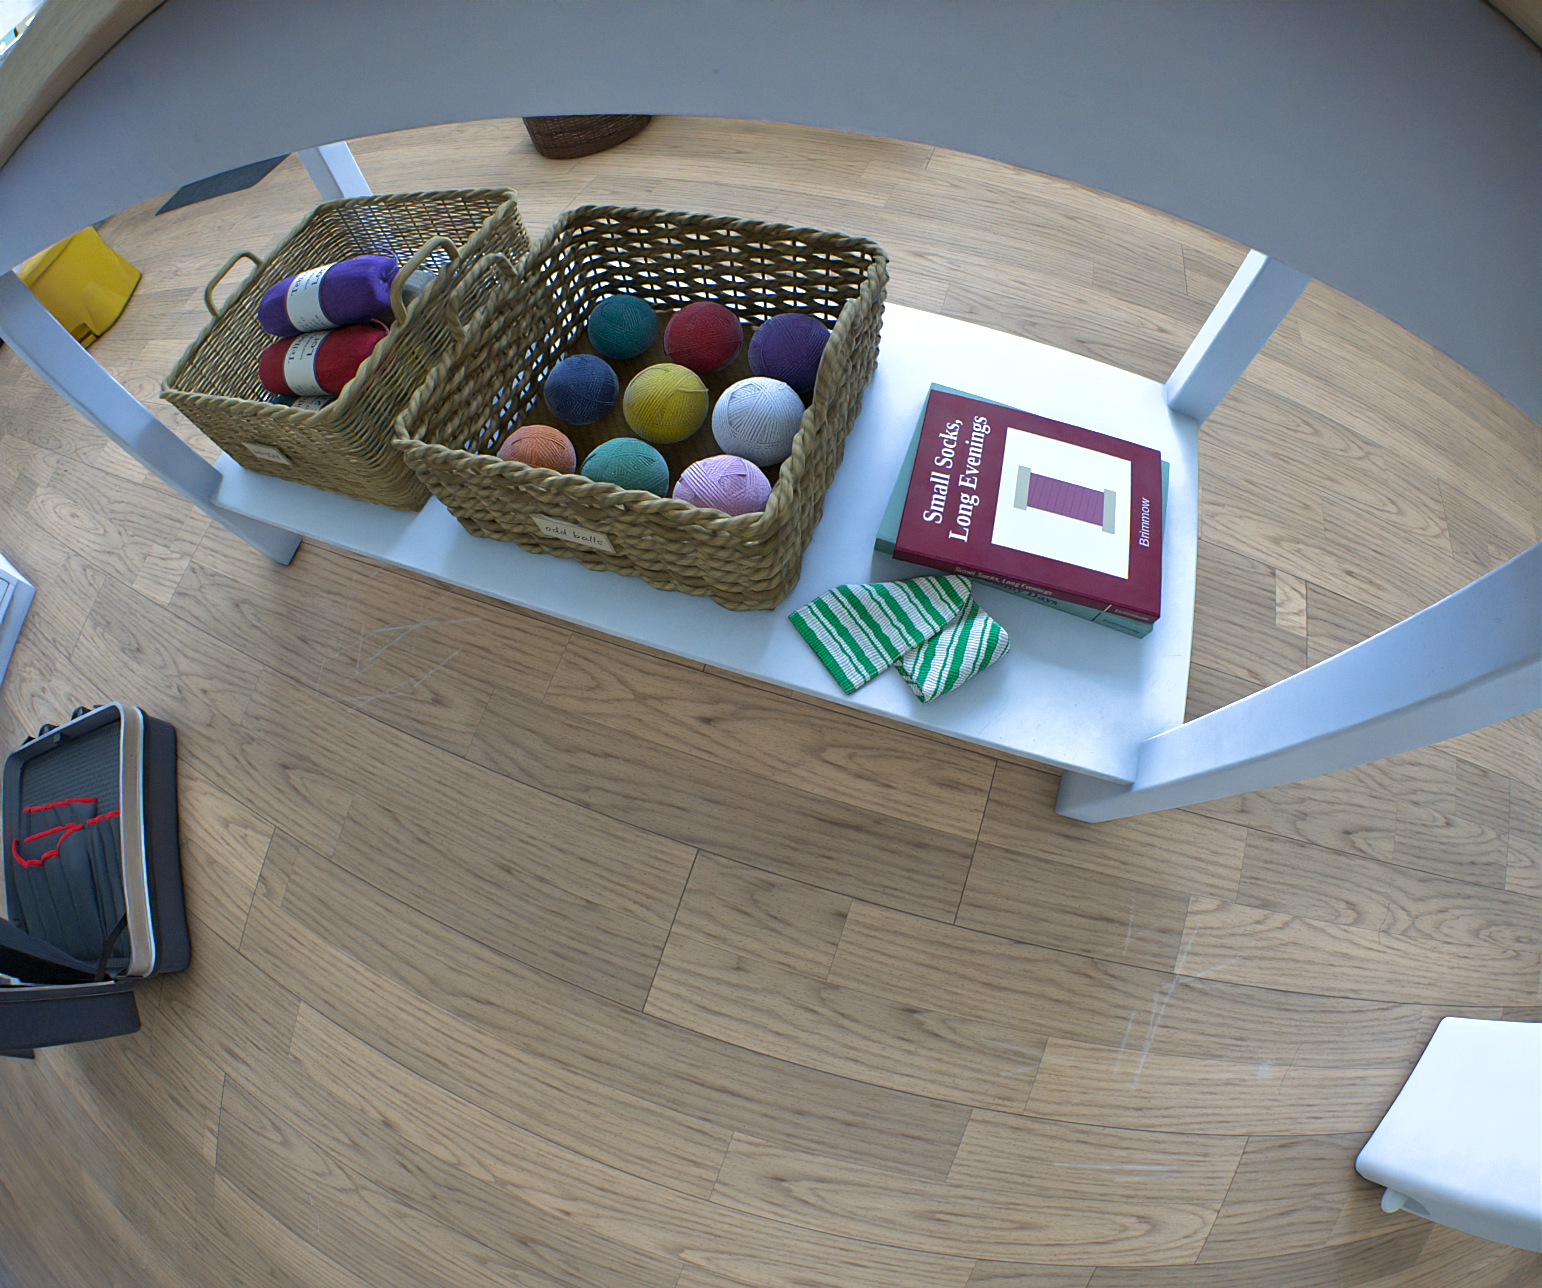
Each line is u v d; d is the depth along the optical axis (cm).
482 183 111.0
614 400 59.1
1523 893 59.3
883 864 65.5
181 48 7.3
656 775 68.7
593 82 10.5
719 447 59.8
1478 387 96.6
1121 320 93.6
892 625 53.0
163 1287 32.8
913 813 67.4
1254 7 5.4
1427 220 7.0
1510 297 7.0
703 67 9.9
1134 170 9.5
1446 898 60.7
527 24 9.0
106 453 89.8
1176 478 60.2
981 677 52.9
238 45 8.1
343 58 9.4
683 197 104.8
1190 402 61.4
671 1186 53.2
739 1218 52.0
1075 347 90.8
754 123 116.1
